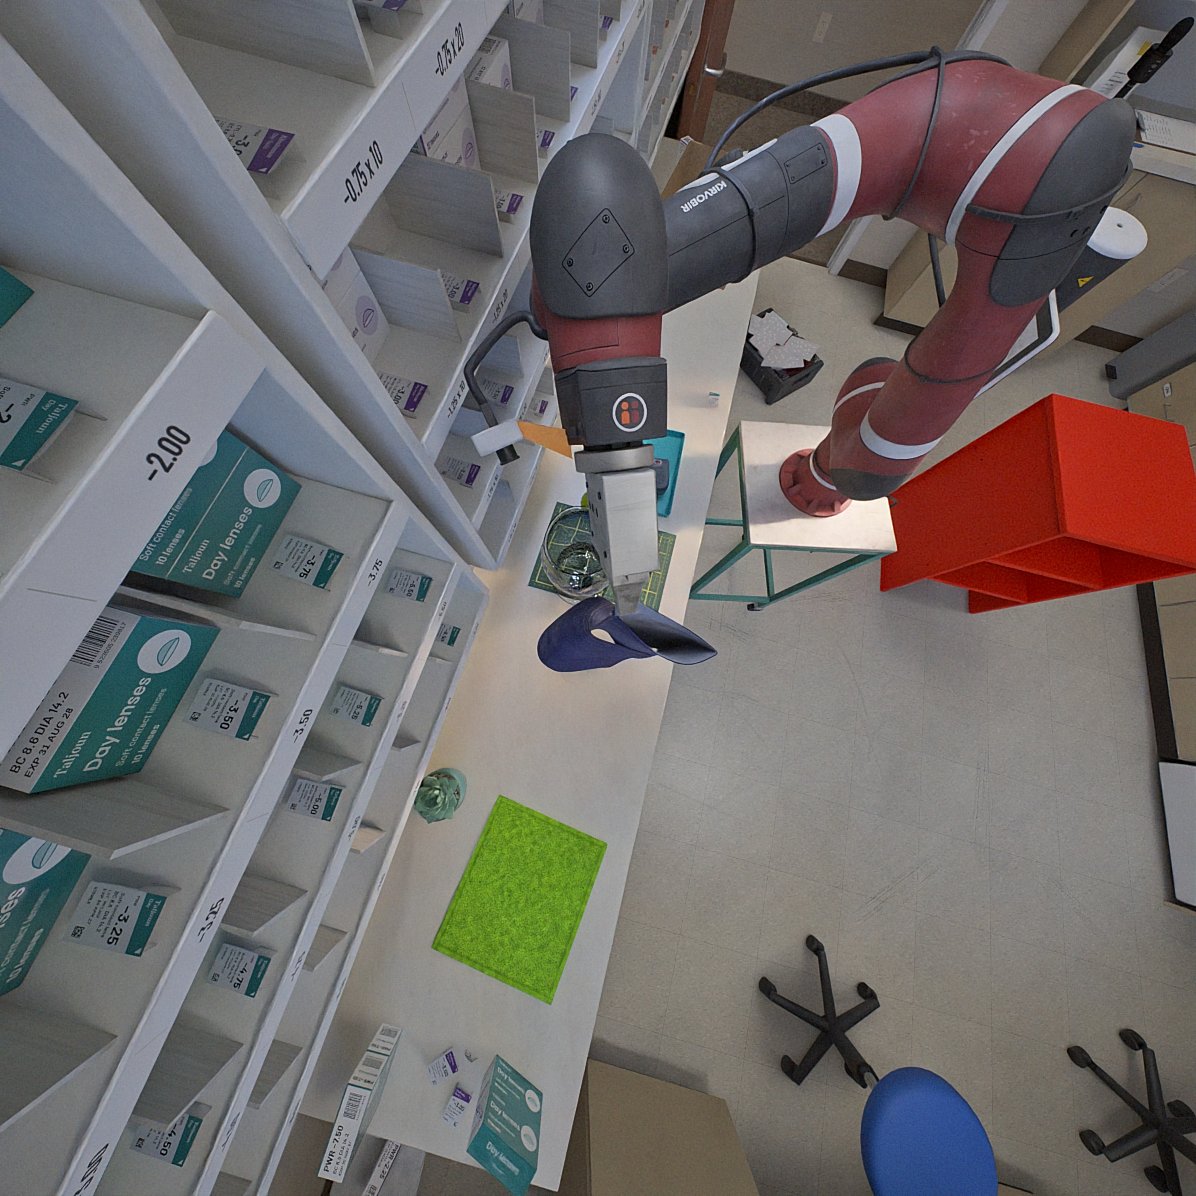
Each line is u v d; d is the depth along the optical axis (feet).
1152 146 4.896
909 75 1.165
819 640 5.899
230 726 0.804
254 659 0.871
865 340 7.638
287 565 0.903
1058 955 4.960
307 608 0.910
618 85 2.096
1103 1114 4.545
